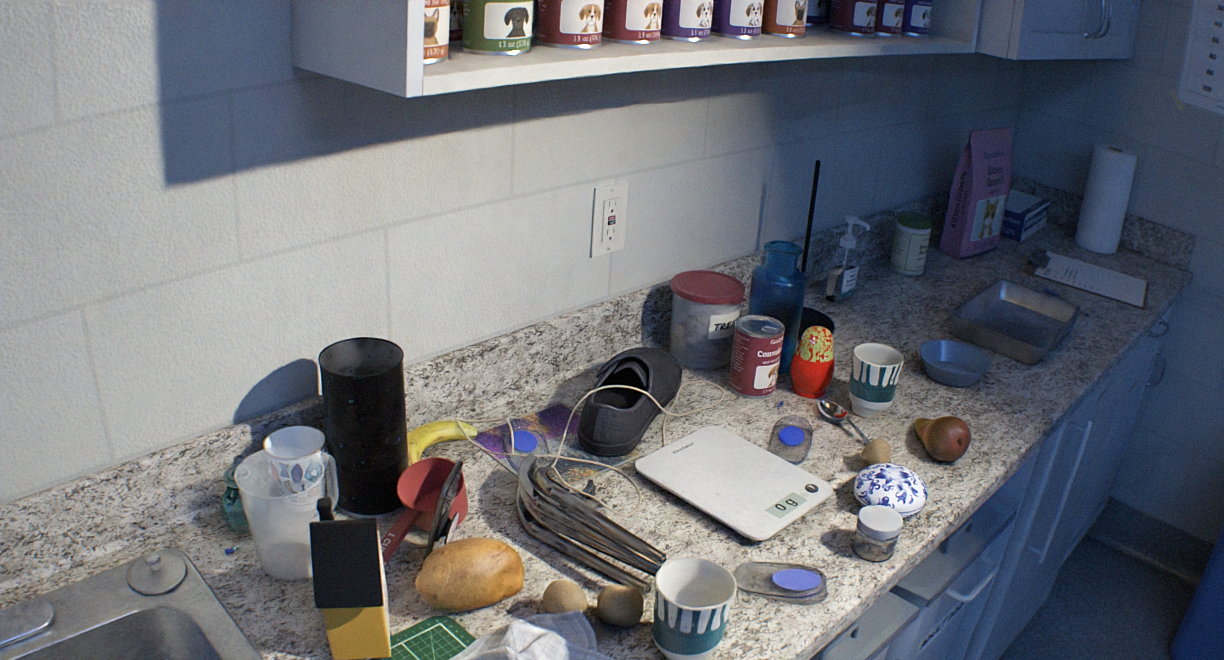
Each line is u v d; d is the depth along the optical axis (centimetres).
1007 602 184.2
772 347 140.6
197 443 103.1
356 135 107.2
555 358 143.6
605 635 94.9
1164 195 224.0
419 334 125.3
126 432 97.3
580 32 101.5
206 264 98.5
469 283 128.6
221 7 88.5
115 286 90.8
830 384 150.0
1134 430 247.3
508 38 94.7
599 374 135.1
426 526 107.0
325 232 108.9
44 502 89.3
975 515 166.5
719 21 121.8
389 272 118.1
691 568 92.7
